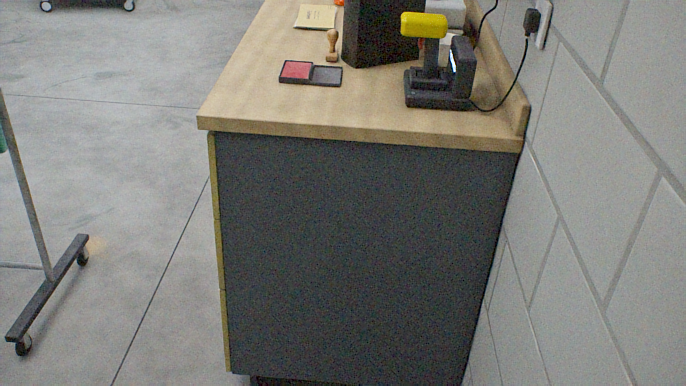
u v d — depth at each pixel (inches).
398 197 51.26
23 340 68.94
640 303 26.93
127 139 115.62
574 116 36.98
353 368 63.67
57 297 78.72
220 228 54.45
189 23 176.78
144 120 122.72
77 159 108.38
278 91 52.32
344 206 52.12
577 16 37.71
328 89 53.27
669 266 24.75
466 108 50.59
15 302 77.56
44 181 101.76
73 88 134.04
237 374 69.72
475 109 51.32
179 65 148.79
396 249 54.41
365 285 57.05
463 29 70.19
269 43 62.59
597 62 33.98
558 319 36.99
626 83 30.07
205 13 185.80
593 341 31.66
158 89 136.01
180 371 69.65
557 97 40.39
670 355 24.17
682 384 23.18
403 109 50.54
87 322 75.30
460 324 59.15
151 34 166.93
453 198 50.98
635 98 28.97
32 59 147.04
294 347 62.41
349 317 59.52
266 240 54.73
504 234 51.61
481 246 53.64
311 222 53.29
